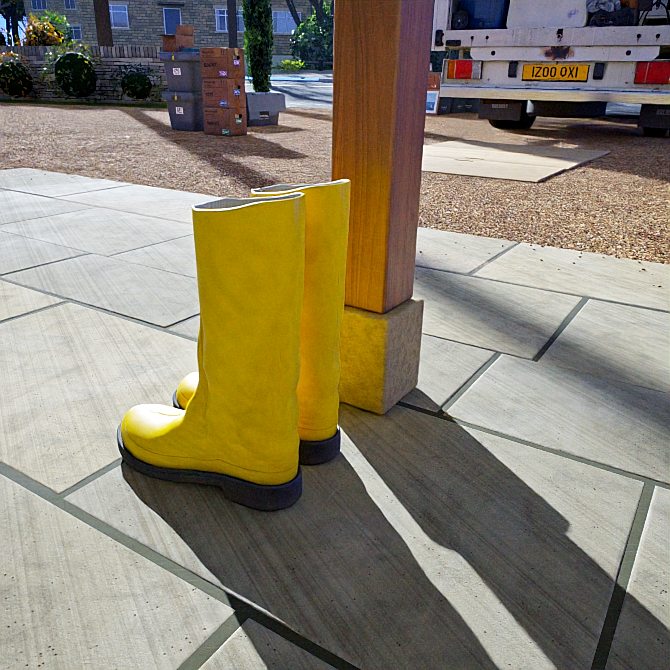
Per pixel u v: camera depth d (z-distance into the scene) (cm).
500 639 58.1
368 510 75.1
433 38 549.1
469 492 78.8
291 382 69.0
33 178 301.6
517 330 129.9
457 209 249.9
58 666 54.7
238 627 59.0
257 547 68.8
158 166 349.9
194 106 555.4
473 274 166.5
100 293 146.8
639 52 470.4
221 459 74.7
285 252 62.1
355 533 71.2
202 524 72.1
